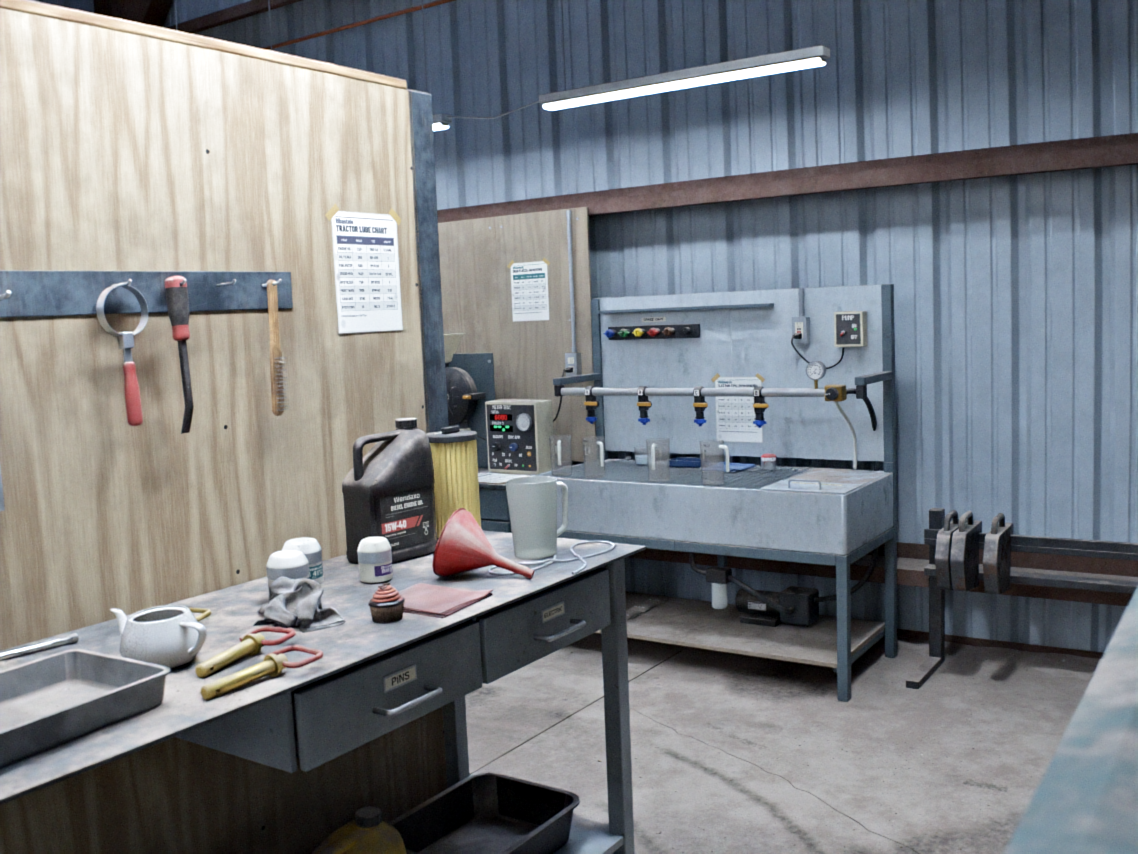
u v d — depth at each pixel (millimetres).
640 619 4577
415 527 2425
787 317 4445
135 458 2045
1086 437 4072
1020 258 4165
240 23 6415
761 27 4613
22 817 1862
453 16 5543
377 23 5813
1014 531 4273
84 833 1964
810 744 3519
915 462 4454
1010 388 4210
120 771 2027
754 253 4755
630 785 2510
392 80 2598
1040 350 4132
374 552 2197
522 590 2107
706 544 4134
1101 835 486
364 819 2097
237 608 2053
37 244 1869
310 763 1686
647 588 5255
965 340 4288
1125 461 4003
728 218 4813
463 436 2541
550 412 4927
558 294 5081
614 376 4941
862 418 4314
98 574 1984
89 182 1949
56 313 1899
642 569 5254
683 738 3622
